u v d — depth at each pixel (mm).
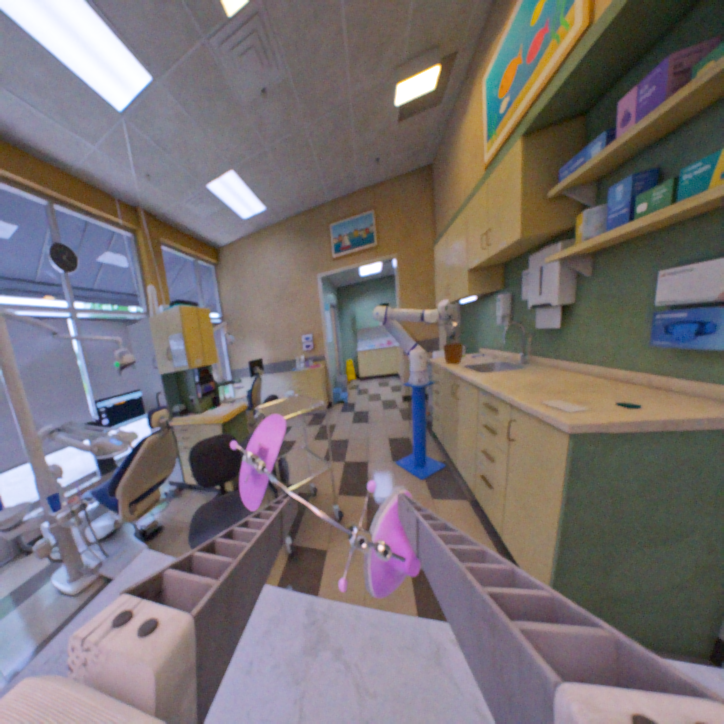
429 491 1936
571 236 1213
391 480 2195
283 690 270
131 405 2508
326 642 312
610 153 839
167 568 67
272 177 3301
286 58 1859
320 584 1356
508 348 1927
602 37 724
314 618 345
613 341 1028
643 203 780
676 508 680
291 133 2615
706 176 606
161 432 1513
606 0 898
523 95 1427
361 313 6918
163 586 65
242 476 206
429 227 3685
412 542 112
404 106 2462
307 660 295
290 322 4906
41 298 3024
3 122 1789
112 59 1605
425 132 2875
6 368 1293
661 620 751
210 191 3308
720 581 669
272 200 3853
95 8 1335
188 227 4100
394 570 137
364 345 7371
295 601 375
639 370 923
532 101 1359
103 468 2658
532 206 1207
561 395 983
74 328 2577
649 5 641
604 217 950
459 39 1874
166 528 2071
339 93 2235
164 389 2437
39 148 2082
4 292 2662
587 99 969
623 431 694
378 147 3041
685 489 663
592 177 1004
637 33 717
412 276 3929
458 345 2075
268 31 1650
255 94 2106
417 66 1987
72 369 2553
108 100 1860
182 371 2544
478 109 2029
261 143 2680
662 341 790
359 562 1446
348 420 4007
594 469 747
